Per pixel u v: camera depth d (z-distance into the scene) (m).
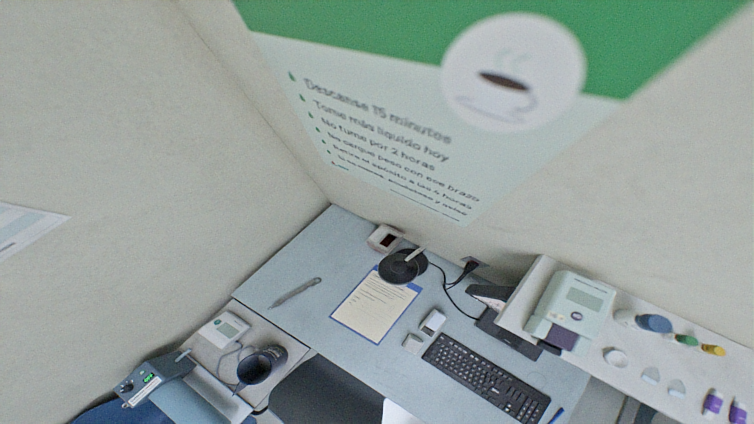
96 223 0.454
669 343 0.421
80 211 0.422
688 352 0.415
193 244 0.679
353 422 0.886
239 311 0.999
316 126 0.468
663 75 0.152
